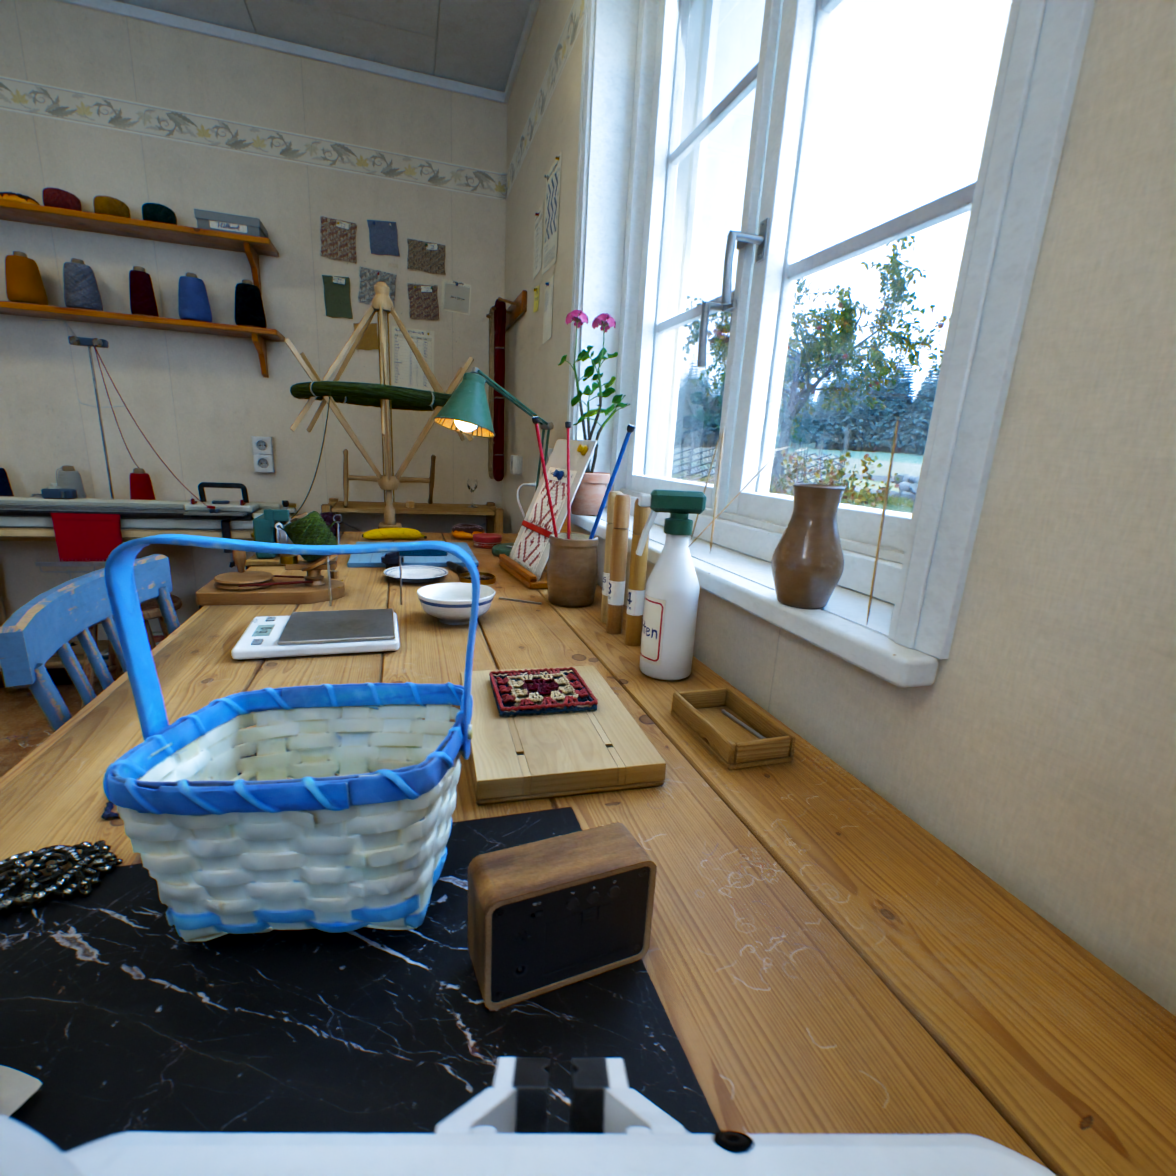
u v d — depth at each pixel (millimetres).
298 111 2177
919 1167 117
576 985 334
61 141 2011
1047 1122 279
